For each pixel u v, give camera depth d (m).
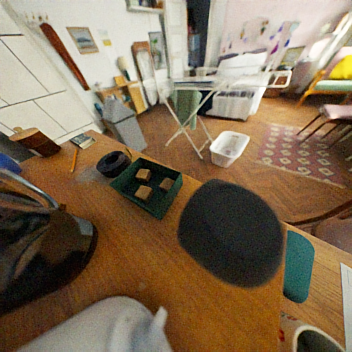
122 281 0.146
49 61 1.640
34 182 0.311
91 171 0.311
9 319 0.136
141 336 0.077
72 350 0.064
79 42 1.793
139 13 2.273
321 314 0.201
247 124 2.039
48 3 1.453
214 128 2.097
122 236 0.183
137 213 0.207
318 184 1.096
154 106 3.517
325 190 1.047
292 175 1.201
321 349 0.154
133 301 0.121
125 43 2.297
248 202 0.089
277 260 0.068
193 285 0.135
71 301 0.139
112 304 0.110
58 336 0.072
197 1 3.903
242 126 2.014
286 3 2.001
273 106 2.402
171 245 0.166
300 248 0.234
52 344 0.067
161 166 0.222
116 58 2.276
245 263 0.066
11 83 0.554
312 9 1.905
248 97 1.885
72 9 1.618
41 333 0.125
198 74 2.031
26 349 0.067
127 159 0.282
